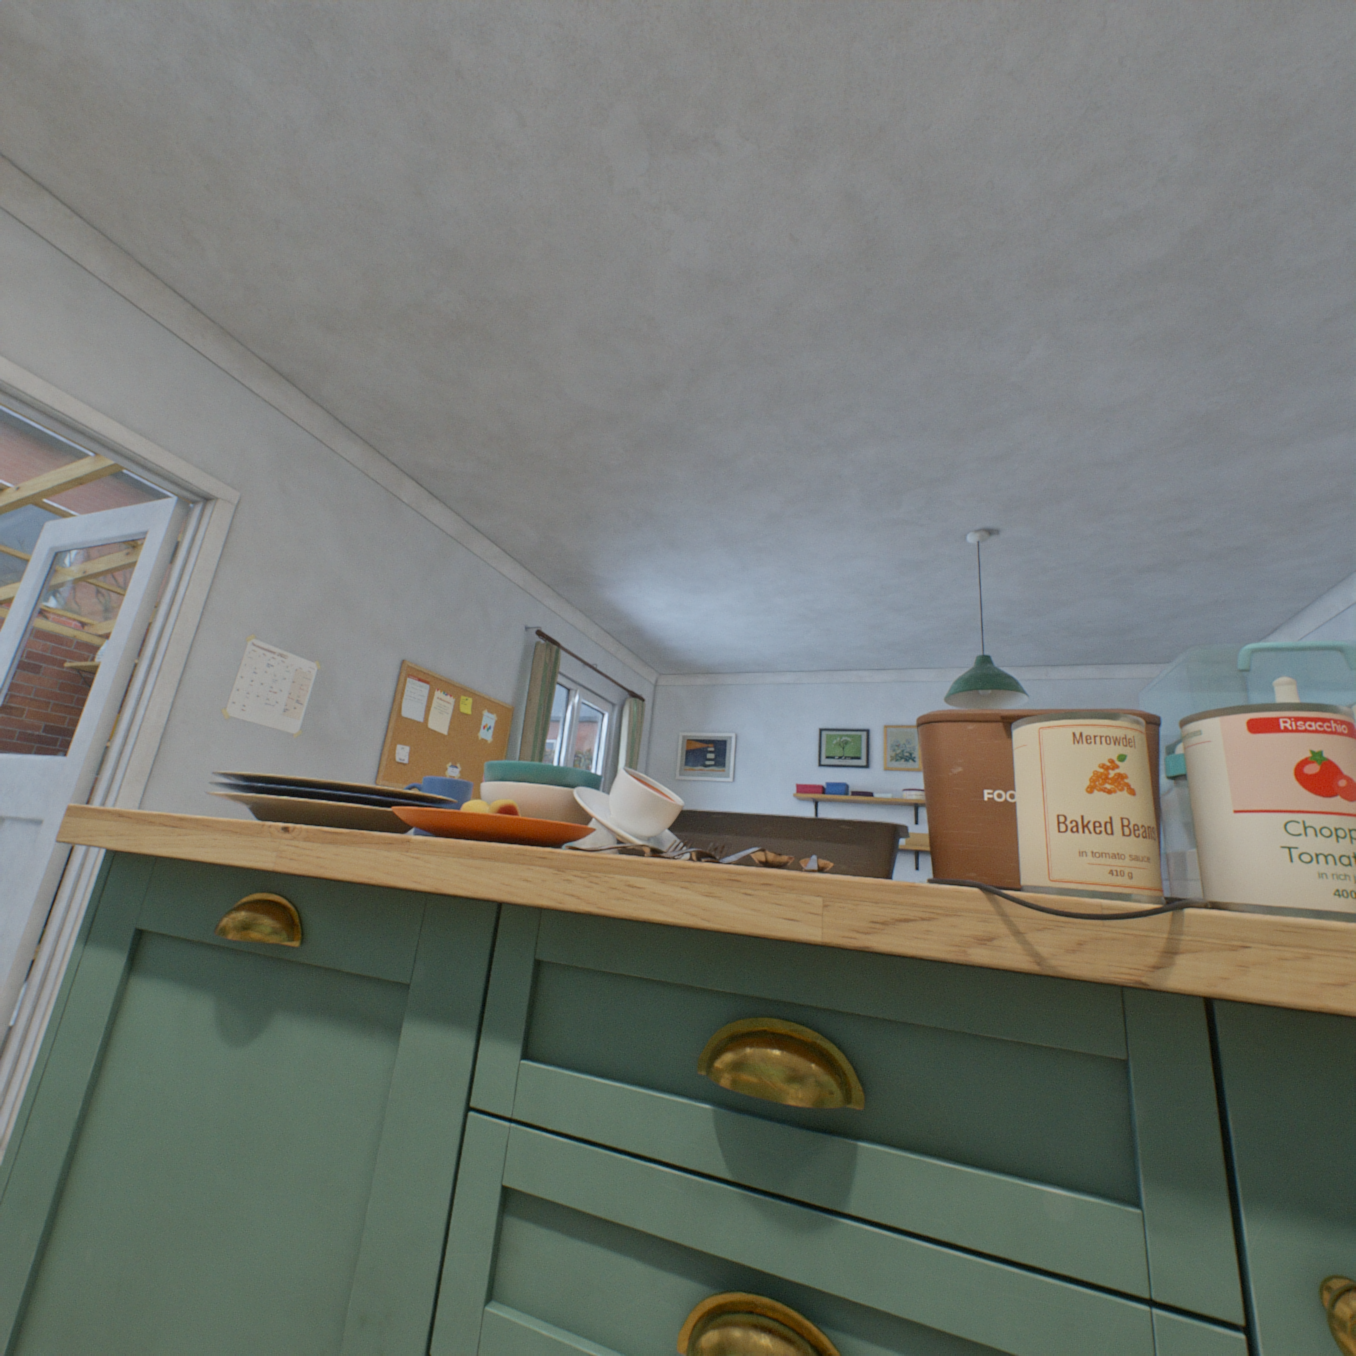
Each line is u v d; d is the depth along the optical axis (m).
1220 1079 0.321
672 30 1.294
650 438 2.555
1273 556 2.975
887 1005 0.379
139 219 1.817
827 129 1.440
